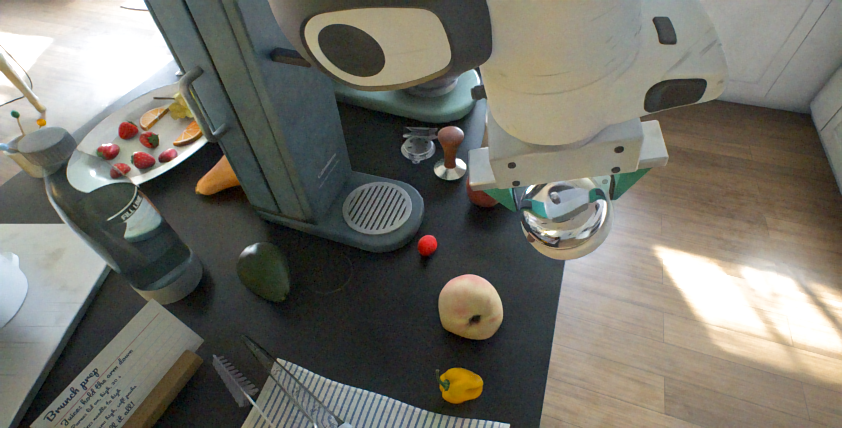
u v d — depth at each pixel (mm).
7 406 500
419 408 499
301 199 606
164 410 503
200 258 649
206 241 670
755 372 1407
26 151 405
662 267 1680
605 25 187
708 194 1924
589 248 382
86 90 2629
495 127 303
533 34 185
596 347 1477
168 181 761
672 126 2243
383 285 609
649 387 1385
